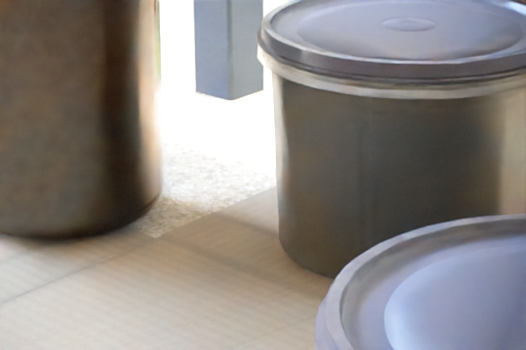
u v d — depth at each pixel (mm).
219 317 688
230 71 1014
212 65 1025
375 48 688
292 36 718
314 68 673
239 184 864
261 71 1038
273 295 709
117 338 671
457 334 405
